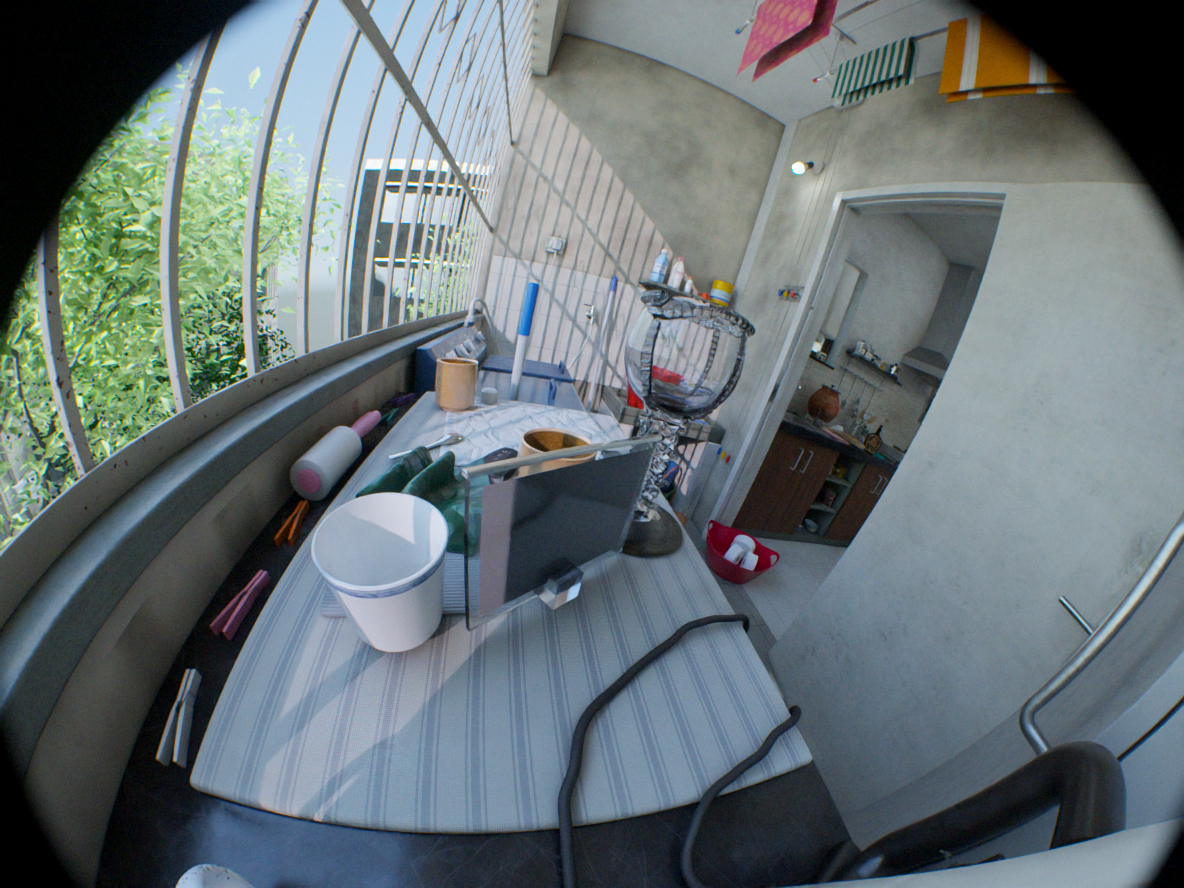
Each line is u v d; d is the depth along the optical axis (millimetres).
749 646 298
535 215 1461
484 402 648
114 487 98
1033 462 476
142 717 91
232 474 198
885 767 718
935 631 707
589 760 187
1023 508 502
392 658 202
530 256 1605
